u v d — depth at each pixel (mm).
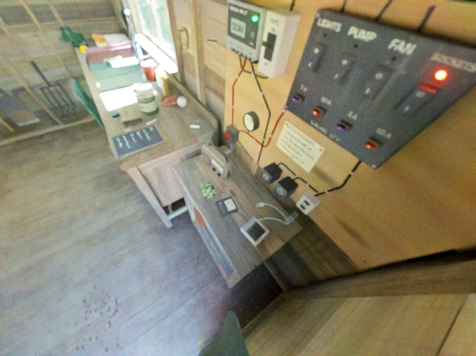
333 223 550
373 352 346
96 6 1704
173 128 971
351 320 486
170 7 888
